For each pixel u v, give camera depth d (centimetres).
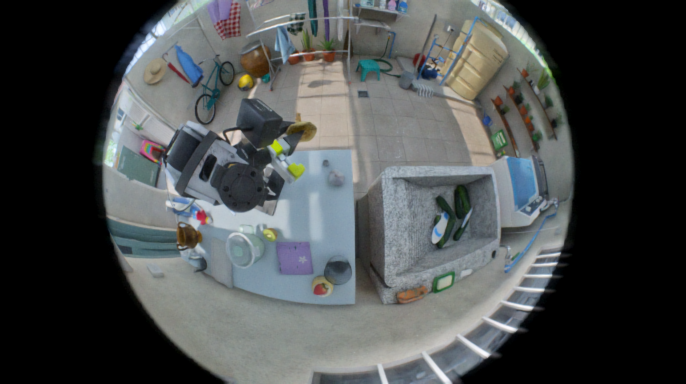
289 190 53.6
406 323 25.7
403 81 161.6
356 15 124.3
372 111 159.9
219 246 45.4
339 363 12.6
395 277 43.4
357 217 127.0
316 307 41.1
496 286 19.3
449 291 35.3
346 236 48.7
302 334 24.0
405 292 38.4
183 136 10.9
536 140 52.3
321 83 175.9
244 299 36.2
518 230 50.8
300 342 20.1
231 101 176.4
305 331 25.7
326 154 57.5
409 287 41.6
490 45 53.9
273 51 177.8
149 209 60.2
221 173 12.0
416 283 41.9
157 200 76.7
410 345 15.1
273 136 18.6
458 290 32.8
